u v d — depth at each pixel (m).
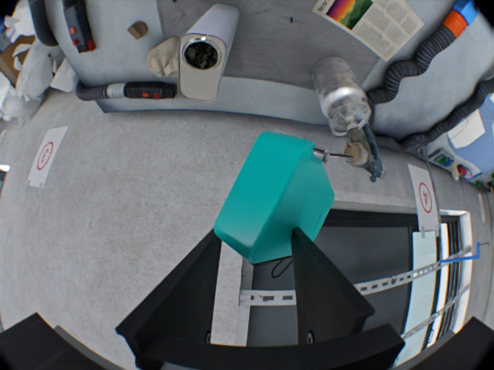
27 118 0.506
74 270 0.326
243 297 0.448
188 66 0.182
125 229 0.389
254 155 0.077
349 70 0.253
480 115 0.169
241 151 0.486
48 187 0.395
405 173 0.523
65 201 0.389
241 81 0.383
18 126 0.483
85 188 0.412
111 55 0.270
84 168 0.433
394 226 0.565
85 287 0.316
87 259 0.345
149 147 0.472
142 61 0.309
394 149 0.476
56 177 0.411
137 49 0.274
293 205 0.077
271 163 0.071
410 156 0.560
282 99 0.427
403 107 0.338
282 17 0.215
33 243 0.316
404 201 0.479
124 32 0.221
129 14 0.183
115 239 0.377
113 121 0.499
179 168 0.456
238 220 0.072
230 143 0.492
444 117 0.289
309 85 0.367
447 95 0.217
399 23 0.138
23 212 0.341
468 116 0.212
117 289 0.333
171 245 0.389
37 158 0.425
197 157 0.470
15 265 0.254
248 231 0.068
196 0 0.185
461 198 0.537
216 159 0.472
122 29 0.213
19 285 0.229
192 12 0.209
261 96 0.426
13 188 0.360
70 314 0.270
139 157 0.459
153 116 0.512
